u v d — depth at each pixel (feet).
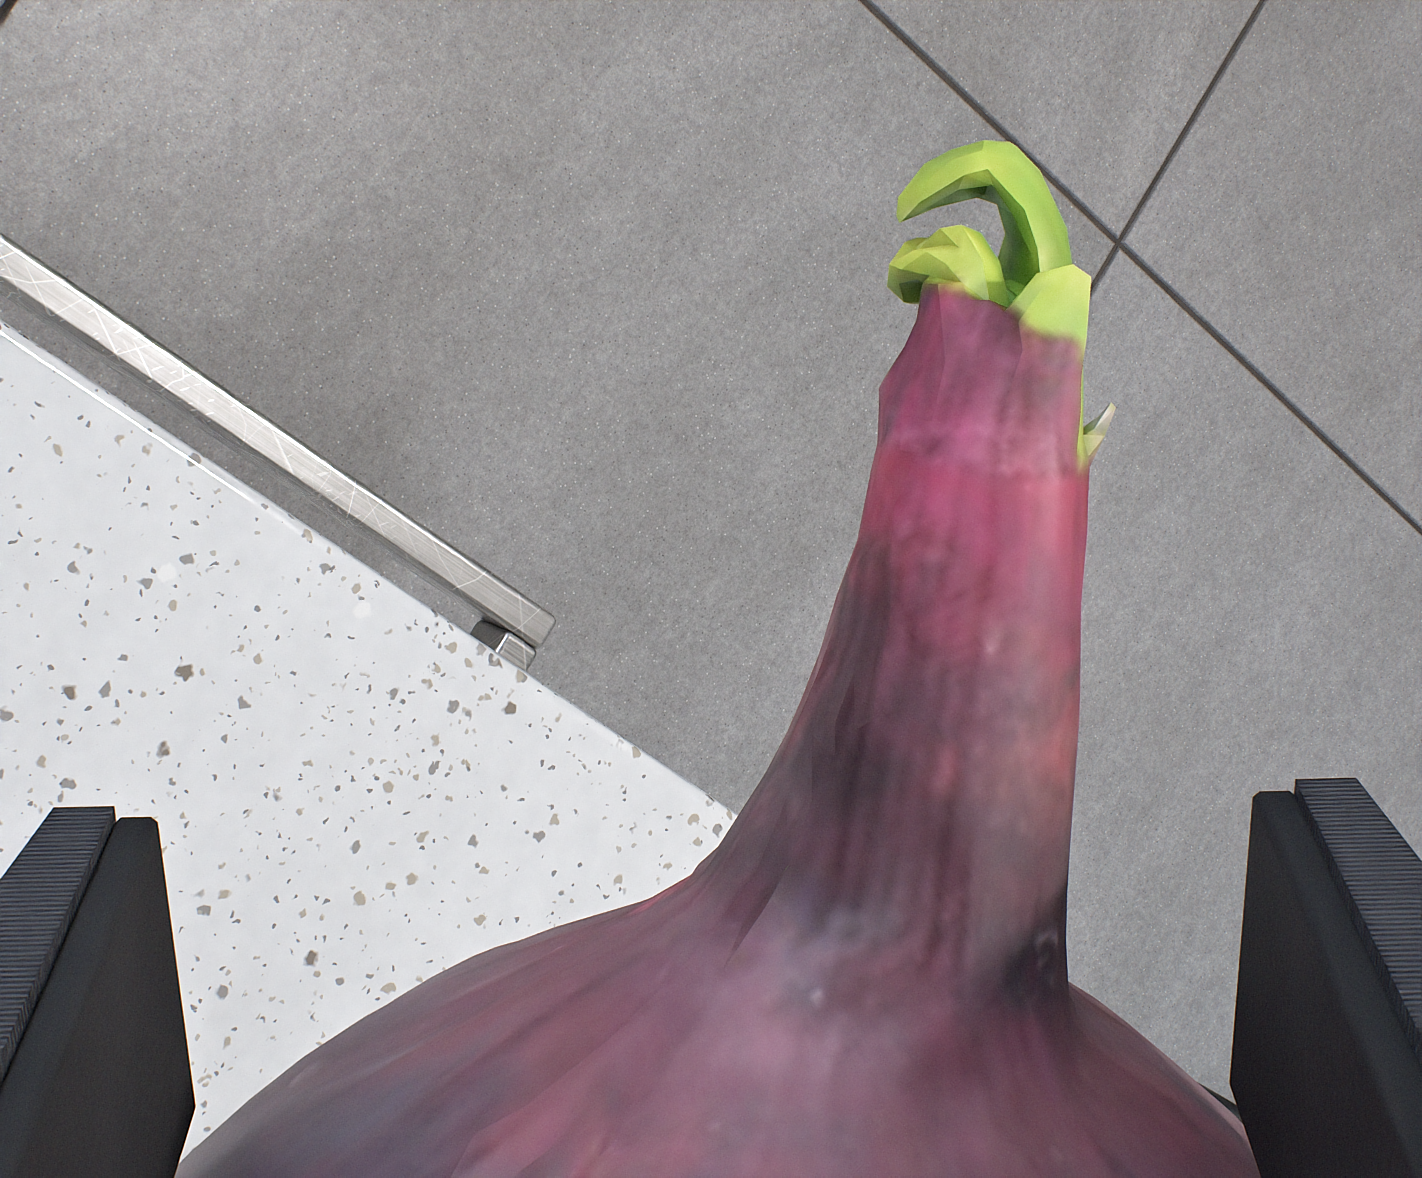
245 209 3.801
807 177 4.314
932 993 0.344
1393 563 5.201
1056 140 4.580
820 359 4.385
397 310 3.956
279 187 3.824
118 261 3.712
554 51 4.029
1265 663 5.054
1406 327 5.116
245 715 0.853
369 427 3.962
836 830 0.348
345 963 0.887
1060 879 0.355
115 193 3.694
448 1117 0.349
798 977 0.344
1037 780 0.347
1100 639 4.818
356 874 0.884
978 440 0.344
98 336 1.073
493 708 0.902
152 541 0.826
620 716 4.284
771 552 4.393
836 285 4.379
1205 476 4.894
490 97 3.983
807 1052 0.339
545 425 4.124
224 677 0.847
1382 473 5.144
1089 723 4.836
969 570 0.343
